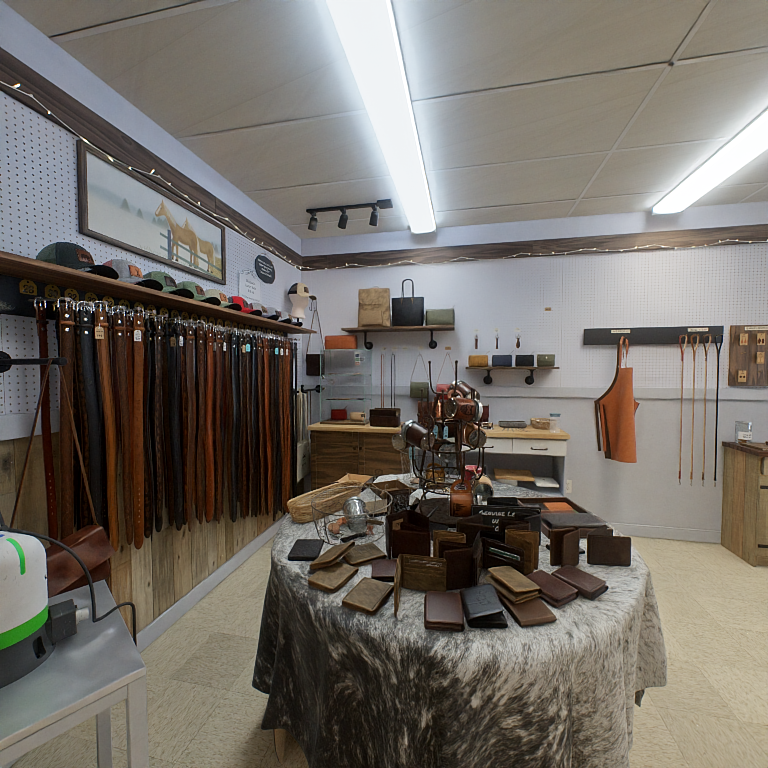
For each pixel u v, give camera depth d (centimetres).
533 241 315.2
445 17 134.0
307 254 361.0
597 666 77.8
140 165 180.0
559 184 255.8
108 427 147.8
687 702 155.6
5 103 128.8
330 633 84.2
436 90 169.3
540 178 247.6
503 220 317.7
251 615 211.0
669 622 204.7
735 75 160.7
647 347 302.3
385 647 78.1
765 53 149.5
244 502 248.6
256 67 156.1
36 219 138.4
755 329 282.8
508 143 208.9
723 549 287.1
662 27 138.3
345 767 85.6
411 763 75.9
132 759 68.8
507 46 146.2
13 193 131.3
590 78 162.2
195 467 212.5
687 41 143.7
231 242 254.0
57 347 145.8
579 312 312.0
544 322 318.1
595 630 79.7
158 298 170.6
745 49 149.0
